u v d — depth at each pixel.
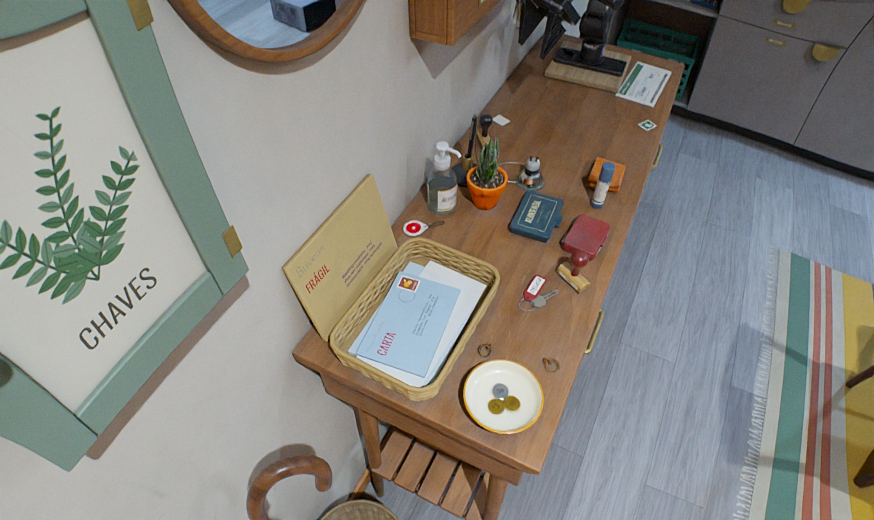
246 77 0.524
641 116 1.222
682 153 2.430
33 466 0.429
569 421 1.565
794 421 1.540
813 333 1.757
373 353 0.778
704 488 1.424
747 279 1.927
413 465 1.258
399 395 0.753
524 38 1.048
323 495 1.171
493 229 0.976
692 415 1.573
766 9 2.020
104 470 0.515
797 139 2.340
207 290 0.479
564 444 1.518
